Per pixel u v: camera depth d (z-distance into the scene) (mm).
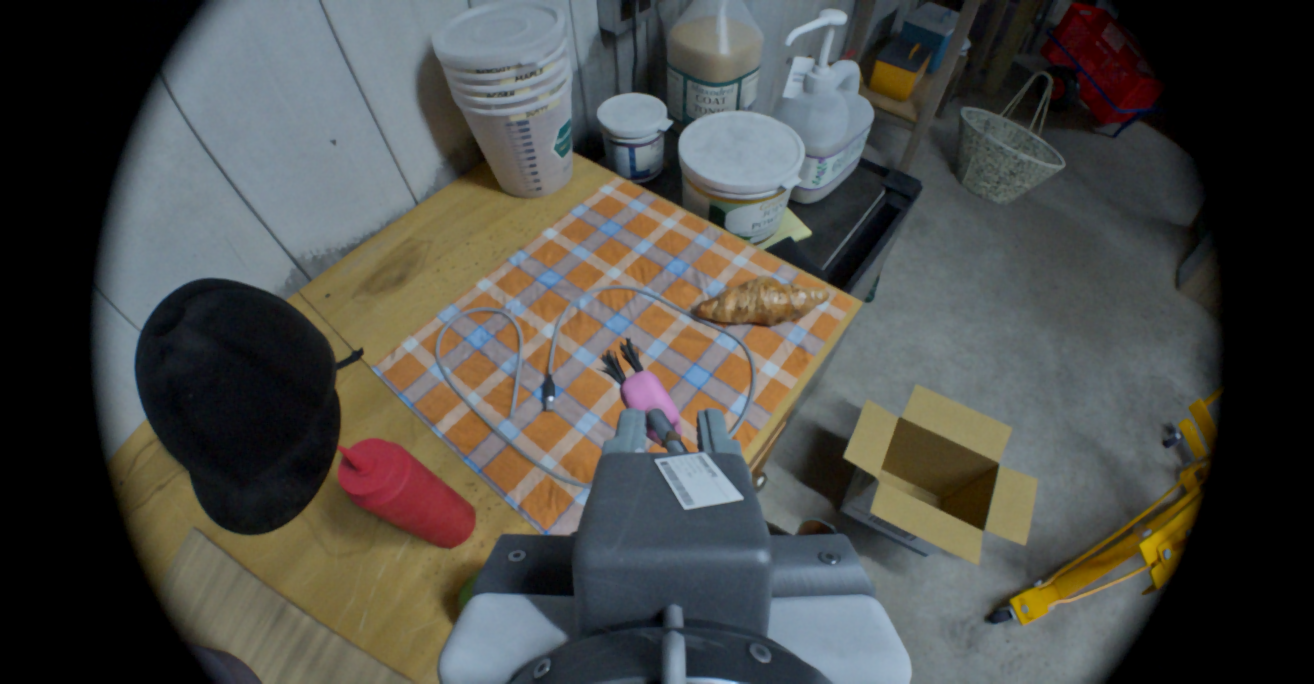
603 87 945
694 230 707
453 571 457
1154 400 1486
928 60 1897
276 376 470
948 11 1916
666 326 613
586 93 918
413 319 628
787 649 76
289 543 468
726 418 541
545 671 67
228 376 427
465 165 791
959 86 2597
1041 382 1543
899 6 2119
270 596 426
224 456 436
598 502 86
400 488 347
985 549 1260
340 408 544
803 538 109
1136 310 1704
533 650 78
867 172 915
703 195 717
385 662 410
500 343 603
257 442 453
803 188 832
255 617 413
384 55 589
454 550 468
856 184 895
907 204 867
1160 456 1371
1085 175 2167
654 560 73
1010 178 1891
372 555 464
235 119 487
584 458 519
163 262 494
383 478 335
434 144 724
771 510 1343
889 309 1721
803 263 767
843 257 805
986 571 1227
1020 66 2776
